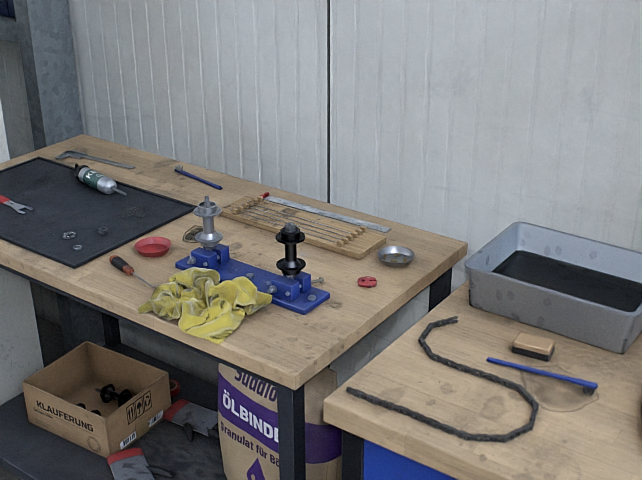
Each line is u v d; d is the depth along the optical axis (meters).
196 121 2.453
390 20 1.983
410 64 1.993
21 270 1.829
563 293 1.479
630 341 1.468
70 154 2.351
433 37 1.935
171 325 1.598
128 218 1.995
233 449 2.056
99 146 2.424
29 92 2.615
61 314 2.945
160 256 1.835
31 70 2.572
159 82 2.483
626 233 1.837
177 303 1.656
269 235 1.923
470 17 1.868
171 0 2.346
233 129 2.382
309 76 2.170
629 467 1.217
